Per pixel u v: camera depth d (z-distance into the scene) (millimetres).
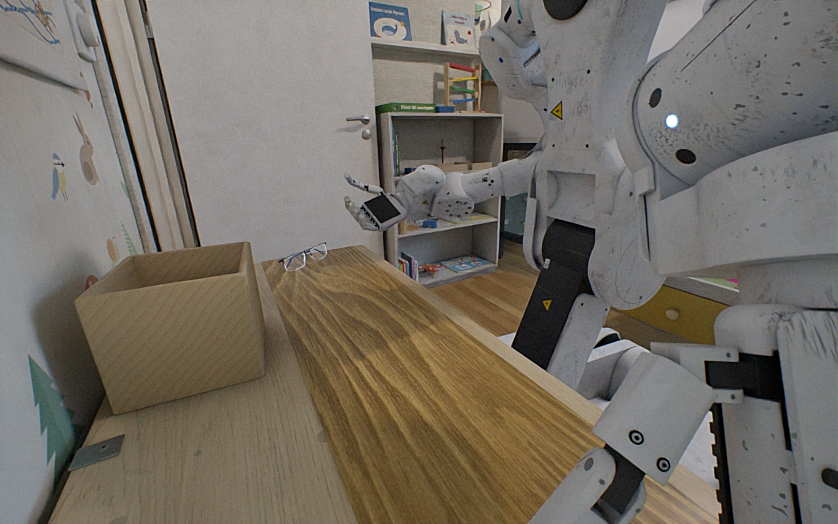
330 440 310
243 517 249
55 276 358
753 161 108
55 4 462
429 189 834
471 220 2233
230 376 382
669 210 149
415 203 846
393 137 1819
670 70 142
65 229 398
